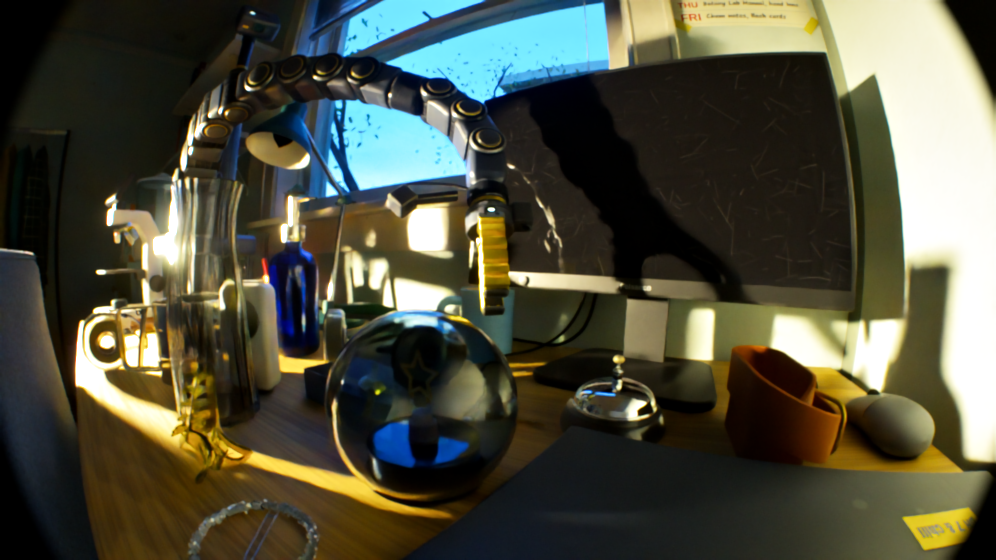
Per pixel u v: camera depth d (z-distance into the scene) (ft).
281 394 1.044
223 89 1.267
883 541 0.245
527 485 0.560
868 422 0.607
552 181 1.505
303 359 1.466
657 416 0.834
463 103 1.308
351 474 0.664
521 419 0.977
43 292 2.736
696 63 1.131
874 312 1.037
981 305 0.400
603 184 1.371
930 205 0.632
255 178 3.520
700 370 1.299
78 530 0.384
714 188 1.120
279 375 1.081
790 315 1.445
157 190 2.660
